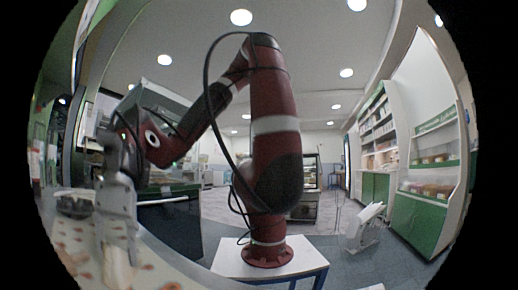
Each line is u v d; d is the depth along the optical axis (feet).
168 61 7.024
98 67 3.530
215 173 23.383
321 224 6.624
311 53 6.878
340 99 12.152
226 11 4.313
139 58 6.062
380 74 6.330
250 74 0.996
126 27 2.417
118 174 0.491
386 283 0.920
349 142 11.447
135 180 0.622
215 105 1.296
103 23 1.473
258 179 0.869
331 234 5.179
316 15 4.154
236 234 6.089
